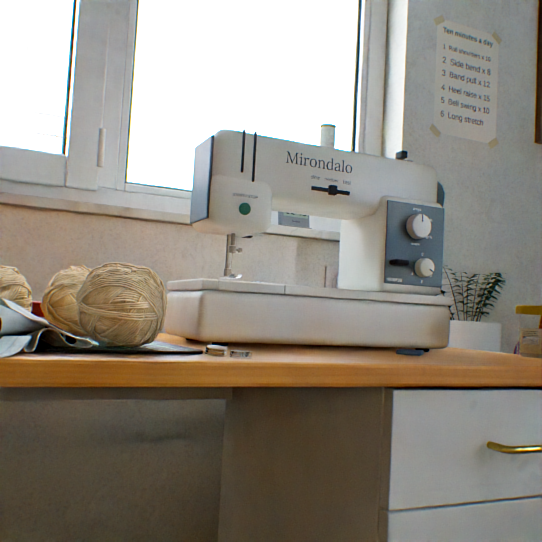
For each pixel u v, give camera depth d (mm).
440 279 976
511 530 749
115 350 601
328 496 788
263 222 866
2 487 1154
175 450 1293
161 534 1275
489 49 1696
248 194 858
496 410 745
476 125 1667
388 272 935
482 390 737
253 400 1026
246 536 1011
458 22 1654
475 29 1677
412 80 1584
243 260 1372
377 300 904
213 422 1330
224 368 585
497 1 1716
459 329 1302
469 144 1656
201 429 1318
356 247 1000
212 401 1331
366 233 976
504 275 1692
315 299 861
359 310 887
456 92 1642
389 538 675
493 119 1693
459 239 1631
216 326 796
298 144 899
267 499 950
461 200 1638
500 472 744
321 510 801
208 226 866
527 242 1732
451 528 711
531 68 1762
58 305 823
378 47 1646
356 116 1633
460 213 1635
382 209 944
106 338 633
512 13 1738
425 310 936
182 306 857
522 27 1752
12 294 693
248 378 595
